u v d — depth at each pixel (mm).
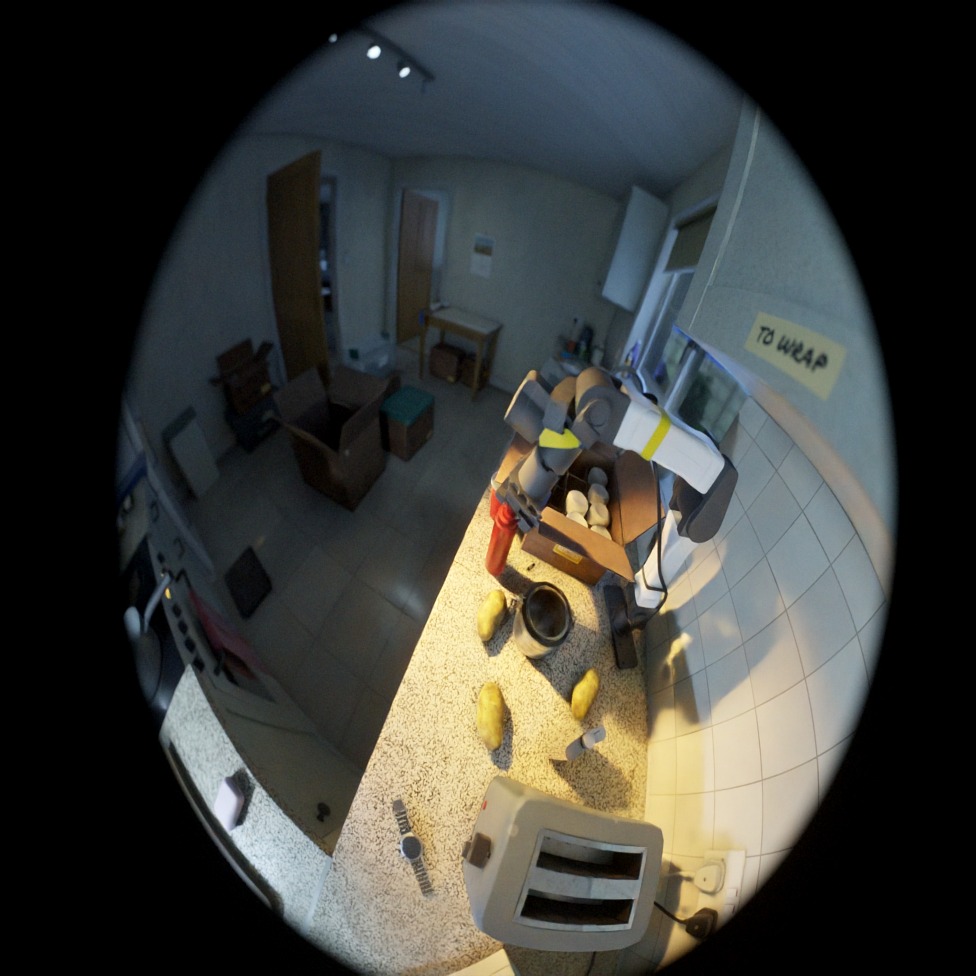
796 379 89
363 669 1040
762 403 266
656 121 543
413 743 334
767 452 317
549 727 406
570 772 357
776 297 109
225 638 404
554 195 1922
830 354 55
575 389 304
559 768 360
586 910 136
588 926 103
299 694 831
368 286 2695
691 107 327
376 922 119
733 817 142
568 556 612
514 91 724
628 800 325
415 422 1938
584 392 263
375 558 1435
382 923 122
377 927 113
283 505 1398
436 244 3704
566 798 326
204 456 1054
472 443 2434
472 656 461
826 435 64
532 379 287
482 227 2316
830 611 126
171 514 515
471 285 2751
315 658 969
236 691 357
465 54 448
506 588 577
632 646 543
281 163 809
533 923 109
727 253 184
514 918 112
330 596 1192
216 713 191
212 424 1208
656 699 448
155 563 227
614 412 265
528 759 363
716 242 200
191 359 814
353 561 1371
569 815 196
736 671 272
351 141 1273
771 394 137
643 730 423
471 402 2944
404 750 322
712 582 406
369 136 1262
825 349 59
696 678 359
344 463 1349
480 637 465
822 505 174
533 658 479
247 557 1071
